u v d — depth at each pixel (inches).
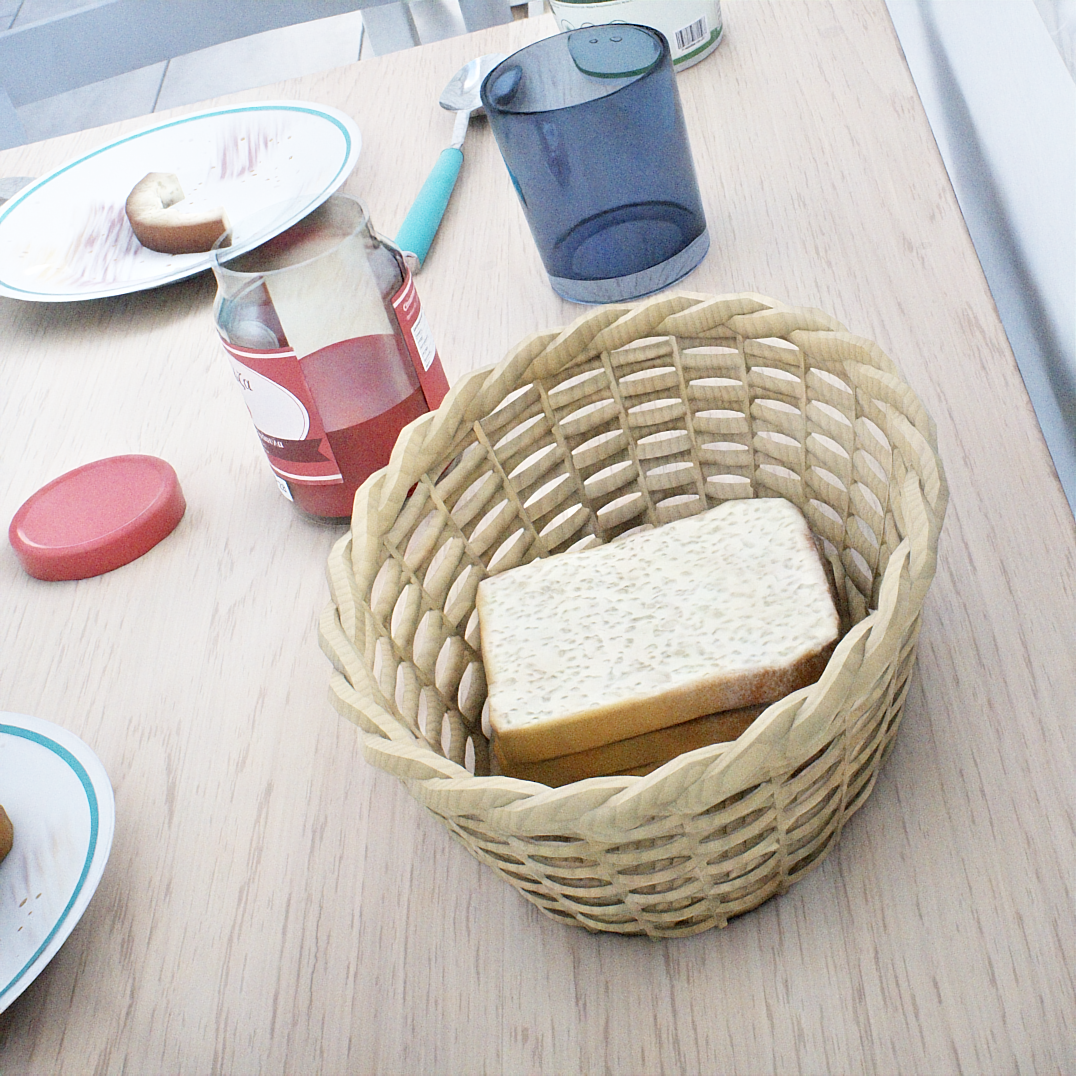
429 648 30.04
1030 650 29.36
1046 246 34.95
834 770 25.90
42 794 30.68
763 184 41.86
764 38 47.28
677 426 33.23
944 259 38.07
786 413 32.25
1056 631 29.55
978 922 25.75
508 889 27.97
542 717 27.40
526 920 27.46
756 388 32.61
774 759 24.61
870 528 32.32
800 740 24.65
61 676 34.02
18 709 33.58
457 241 42.84
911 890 26.38
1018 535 31.40
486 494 32.05
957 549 31.45
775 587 28.73
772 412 32.38
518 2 112.62
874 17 46.85
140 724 32.56
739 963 26.08
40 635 35.06
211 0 63.38
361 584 29.10
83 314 43.95
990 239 46.22
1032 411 33.84
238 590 34.80
